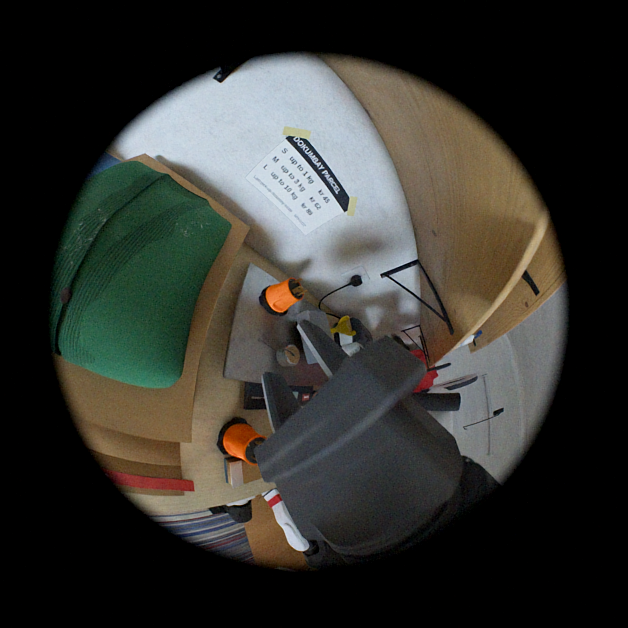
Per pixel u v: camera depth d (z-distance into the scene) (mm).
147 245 90
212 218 181
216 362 219
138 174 66
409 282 505
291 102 90
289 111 106
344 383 50
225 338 249
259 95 69
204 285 180
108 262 50
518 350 607
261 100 80
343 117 115
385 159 176
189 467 101
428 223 206
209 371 203
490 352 980
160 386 80
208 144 133
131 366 58
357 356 53
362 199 265
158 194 107
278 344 302
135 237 77
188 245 136
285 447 53
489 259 83
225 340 248
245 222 313
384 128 106
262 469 53
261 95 70
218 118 91
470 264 127
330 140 159
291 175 222
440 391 206
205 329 166
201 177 191
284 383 121
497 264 72
